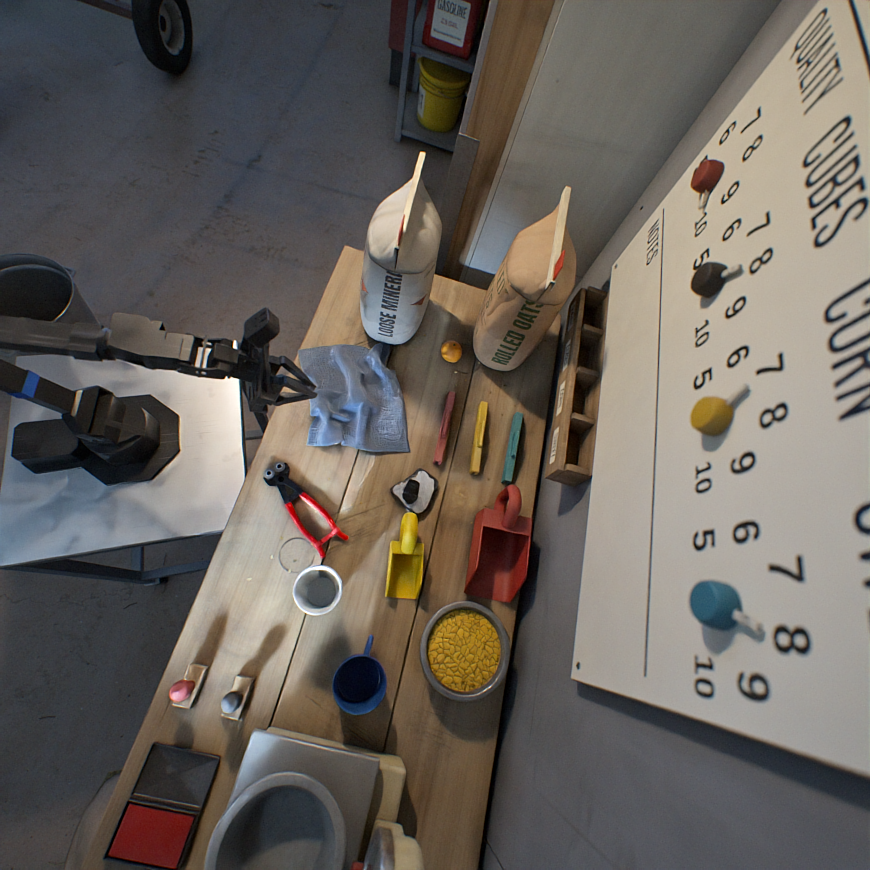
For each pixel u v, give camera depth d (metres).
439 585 0.884
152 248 2.056
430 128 2.571
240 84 2.541
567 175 0.922
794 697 0.319
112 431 0.869
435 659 0.789
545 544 0.894
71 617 1.496
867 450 0.318
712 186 0.617
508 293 0.843
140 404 0.999
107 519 0.912
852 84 0.431
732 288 0.517
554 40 0.725
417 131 2.552
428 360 1.063
